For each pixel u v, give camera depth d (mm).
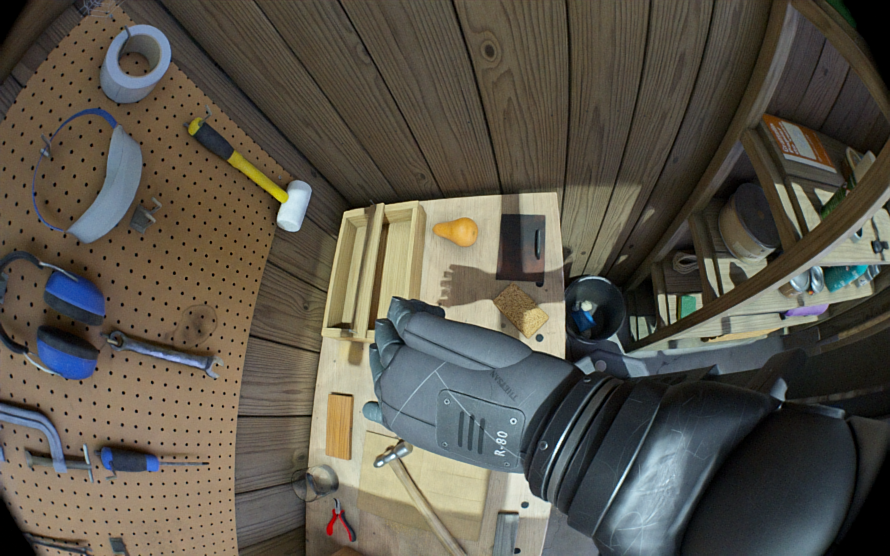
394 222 804
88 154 190
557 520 1023
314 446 652
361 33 378
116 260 257
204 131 364
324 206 784
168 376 329
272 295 603
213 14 289
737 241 487
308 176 715
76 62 112
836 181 175
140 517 187
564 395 99
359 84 484
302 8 323
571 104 472
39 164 108
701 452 54
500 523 459
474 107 519
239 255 493
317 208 755
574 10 297
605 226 855
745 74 251
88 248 210
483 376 120
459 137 602
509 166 671
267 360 574
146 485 227
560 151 595
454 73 450
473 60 420
